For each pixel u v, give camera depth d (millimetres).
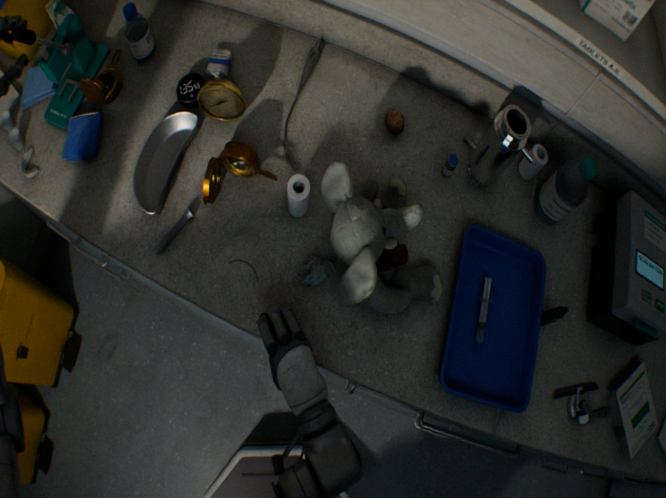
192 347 1583
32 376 1238
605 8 393
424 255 818
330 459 576
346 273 615
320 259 774
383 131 883
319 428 591
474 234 821
